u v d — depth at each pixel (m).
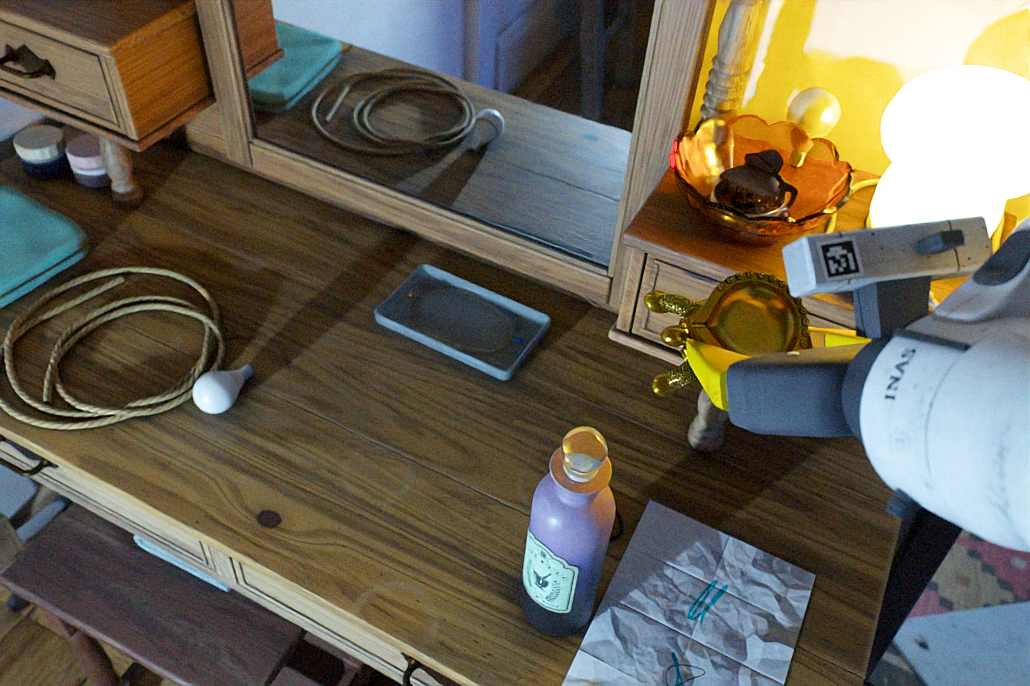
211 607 1.112
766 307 0.605
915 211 0.732
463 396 1.007
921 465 0.350
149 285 1.111
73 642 1.257
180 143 1.319
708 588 0.854
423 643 0.802
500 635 0.811
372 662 0.936
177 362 1.024
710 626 0.827
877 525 0.915
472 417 0.986
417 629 0.811
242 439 0.951
